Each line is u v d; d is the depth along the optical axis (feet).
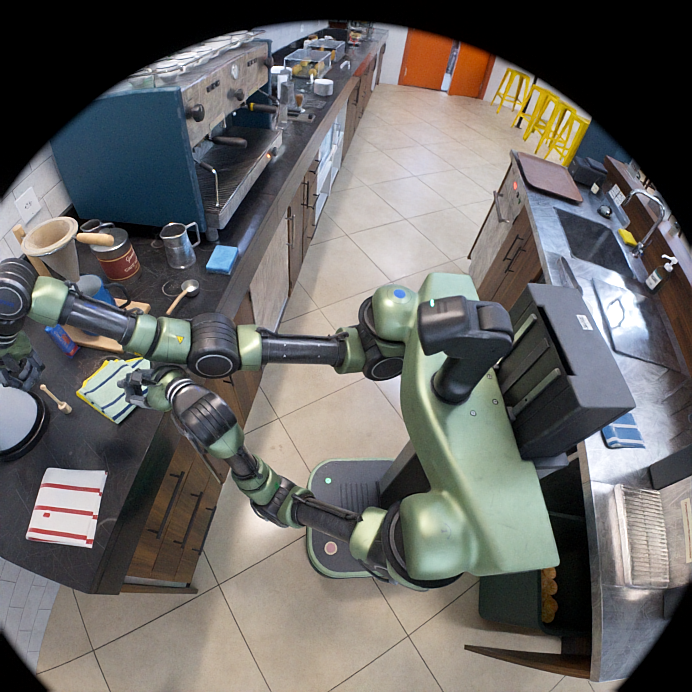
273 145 4.127
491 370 1.870
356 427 6.070
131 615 4.390
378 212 9.284
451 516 1.525
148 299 3.127
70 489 2.237
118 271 3.034
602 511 2.588
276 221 4.365
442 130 12.895
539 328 1.537
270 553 4.976
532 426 1.599
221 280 3.313
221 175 3.587
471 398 1.769
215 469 4.447
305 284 7.648
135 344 1.874
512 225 5.626
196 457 3.703
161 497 3.039
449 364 1.586
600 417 1.382
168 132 2.485
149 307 3.041
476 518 1.492
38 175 2.765
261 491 2.502
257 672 4.236
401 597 4.839
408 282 7.981
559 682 4.365
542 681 4.373
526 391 1.645
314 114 5.526
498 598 4.329
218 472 4.590
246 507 5.257
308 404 6.214
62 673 3.876
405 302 2.130
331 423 6.065
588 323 1.519
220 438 1.993
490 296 5.973
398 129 12.429
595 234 5.020
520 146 13.178
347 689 4.229
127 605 4.444
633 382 3.287
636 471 2.790
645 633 2.129
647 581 2.311
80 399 2.585
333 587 4.833
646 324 3.721
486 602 4.624
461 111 14.553
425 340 1.348
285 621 4.570
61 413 2.513
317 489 4.628
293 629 4.530
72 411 2.531
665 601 2.219
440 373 1.686
